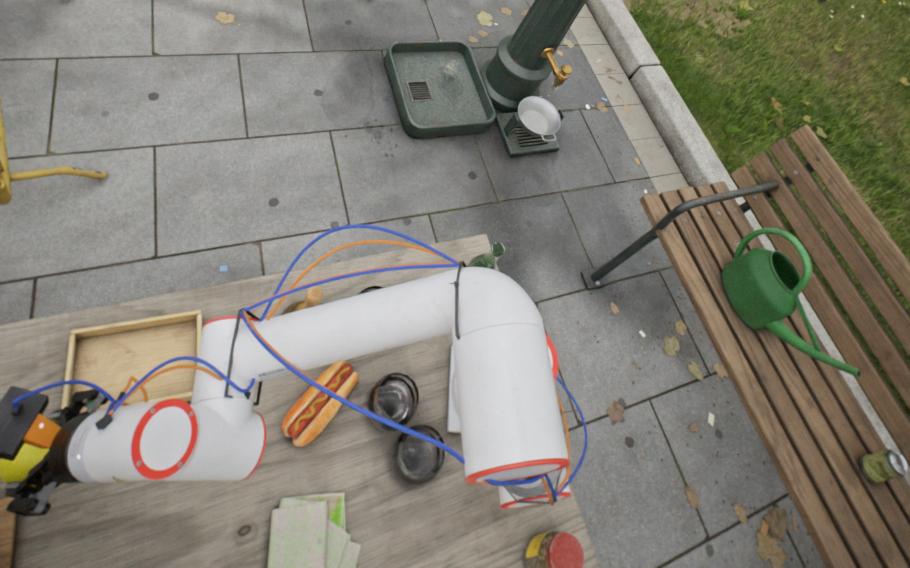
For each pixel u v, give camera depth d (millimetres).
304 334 817
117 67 2258
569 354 2149
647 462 2003
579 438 1977
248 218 2065
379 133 2473
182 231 1963
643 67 3170
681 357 2294
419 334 794
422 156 2474
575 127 2883
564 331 2198
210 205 2048
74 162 1985
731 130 3029
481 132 2650
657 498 1941
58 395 1005
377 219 2227
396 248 2180
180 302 1155
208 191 2077
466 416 693
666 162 2941
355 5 2899
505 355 708
